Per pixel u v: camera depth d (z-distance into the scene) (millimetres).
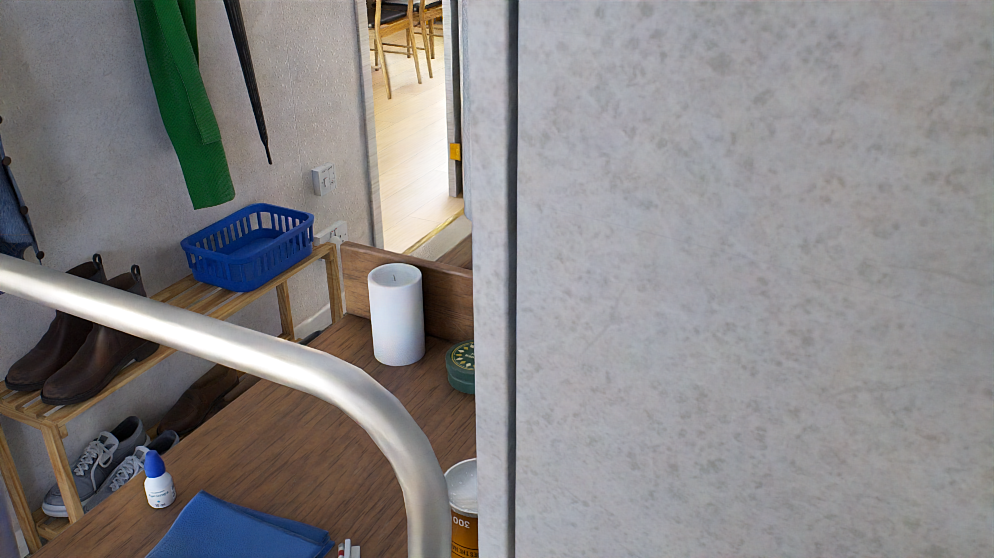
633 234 342
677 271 340
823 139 293
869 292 308
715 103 305
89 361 1847
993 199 276
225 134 2367
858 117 285
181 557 808
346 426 1003
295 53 2552
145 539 847
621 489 402
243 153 2445
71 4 1872
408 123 4950
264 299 2664
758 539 377
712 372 352
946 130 274
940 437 319
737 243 323
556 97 332
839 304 315
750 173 310
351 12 2749
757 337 336
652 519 401
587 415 392
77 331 1940
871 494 342
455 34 3666
